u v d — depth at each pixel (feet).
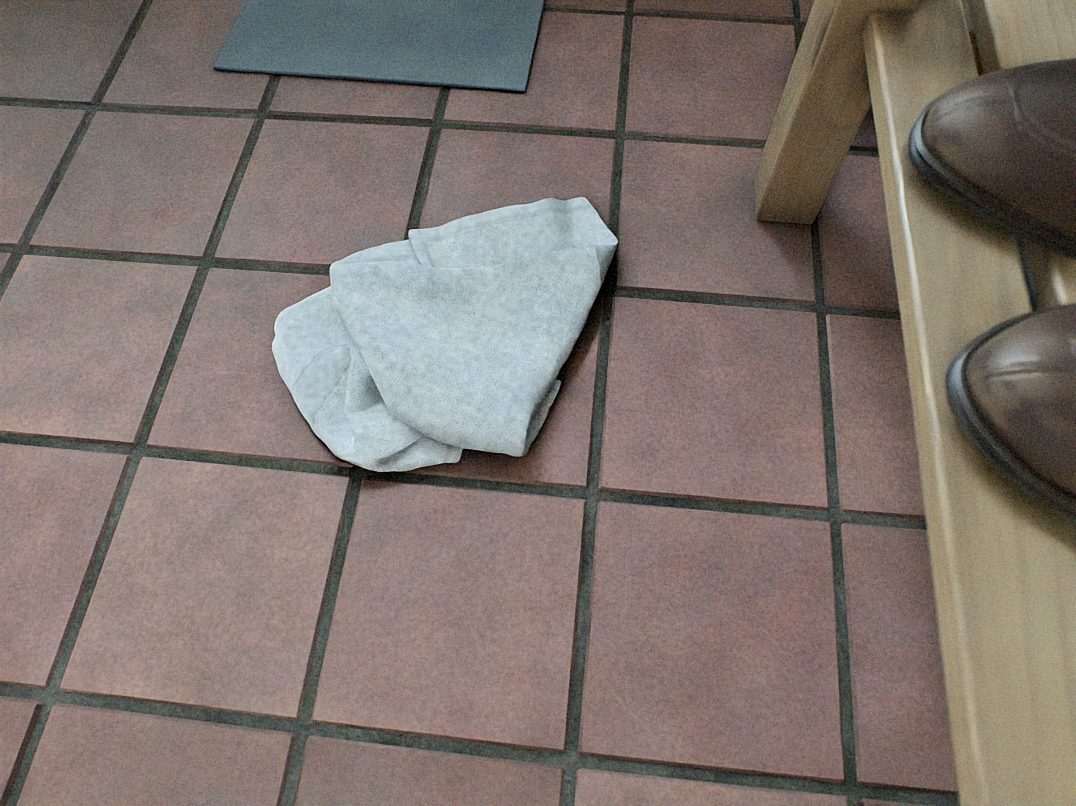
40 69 2.035
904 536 1.407
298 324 1.588
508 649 1.334
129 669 1.331
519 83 1.942
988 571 0.807
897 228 1.038
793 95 1.452
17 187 1.846
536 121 1.900
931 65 1.154
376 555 1.414
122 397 1.576
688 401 1.541
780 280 1.668
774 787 1.232
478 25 2.047
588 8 2.099
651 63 1.987
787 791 1.227
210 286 1.699
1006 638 0.775
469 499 1.460
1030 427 0.784
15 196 1.833
